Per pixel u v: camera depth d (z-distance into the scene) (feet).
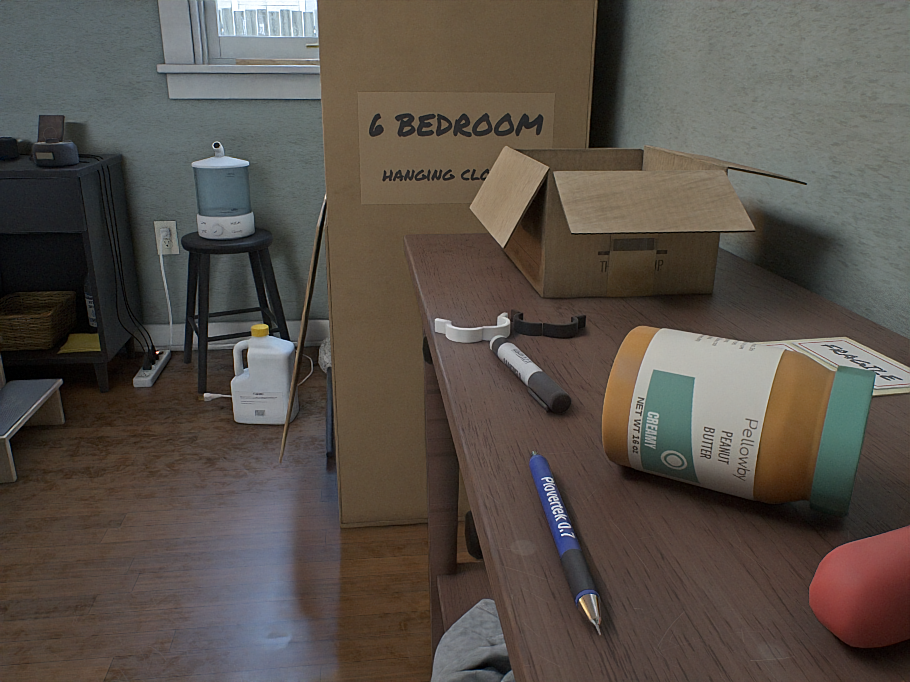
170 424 6.927
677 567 1.132
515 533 1.213
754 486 1.218
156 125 7.991
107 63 7.740
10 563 4.960
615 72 4.820
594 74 5.250
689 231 2.201
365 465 5.221
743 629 1.007
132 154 8.058
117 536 5.256
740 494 1.260
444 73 4.431
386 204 4.643
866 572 0.919
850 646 0.978
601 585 1.091
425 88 4.446
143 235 8.349
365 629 4.395
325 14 4.250
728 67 3.346
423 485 5.328
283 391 6.817
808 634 0.998
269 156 8.232
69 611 4.524
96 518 5.465
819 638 0.992
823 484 1.161
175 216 8.323
